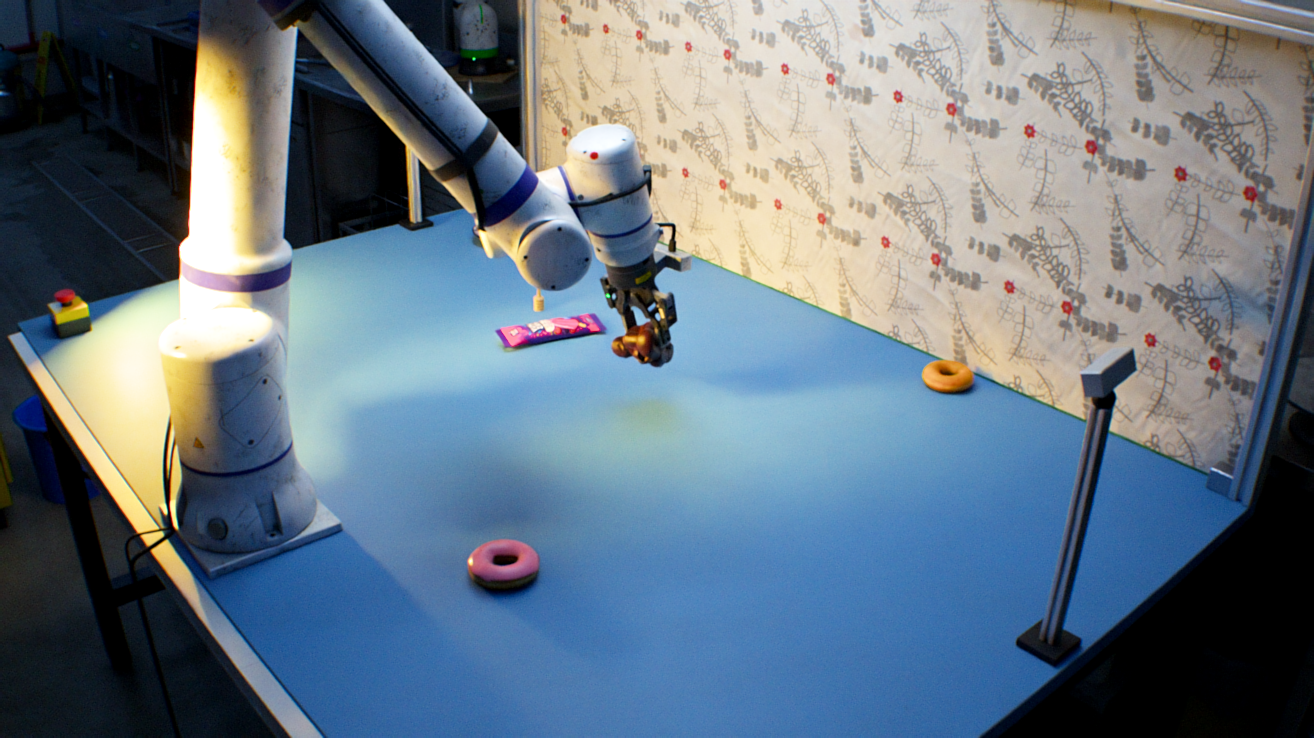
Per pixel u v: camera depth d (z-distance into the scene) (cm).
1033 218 188.2
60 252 507.8
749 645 139.1
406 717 126.0
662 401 195.6
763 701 130.0
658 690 131.5
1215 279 165.6
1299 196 148.0
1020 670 134.4
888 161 208.4
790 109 223.0
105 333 216.3
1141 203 172.0
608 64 260.9
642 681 132.9
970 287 202.2
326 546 155.4
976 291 201.5
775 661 136.4
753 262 243.0
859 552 156.9
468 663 134.9
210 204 151.5
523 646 138.1
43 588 282.7
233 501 149.0
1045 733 245.9
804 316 228.6
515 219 149.5
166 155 574.9
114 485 167.5
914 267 210.7
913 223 208.0
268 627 139.1
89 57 750.9
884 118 206.2
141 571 255.9
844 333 221.7
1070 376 191.0
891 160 207.8
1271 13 143.4
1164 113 164.6
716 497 169.1
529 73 279.0
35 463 315.0
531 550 151.3
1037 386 196.8
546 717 127.0
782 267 236.9
